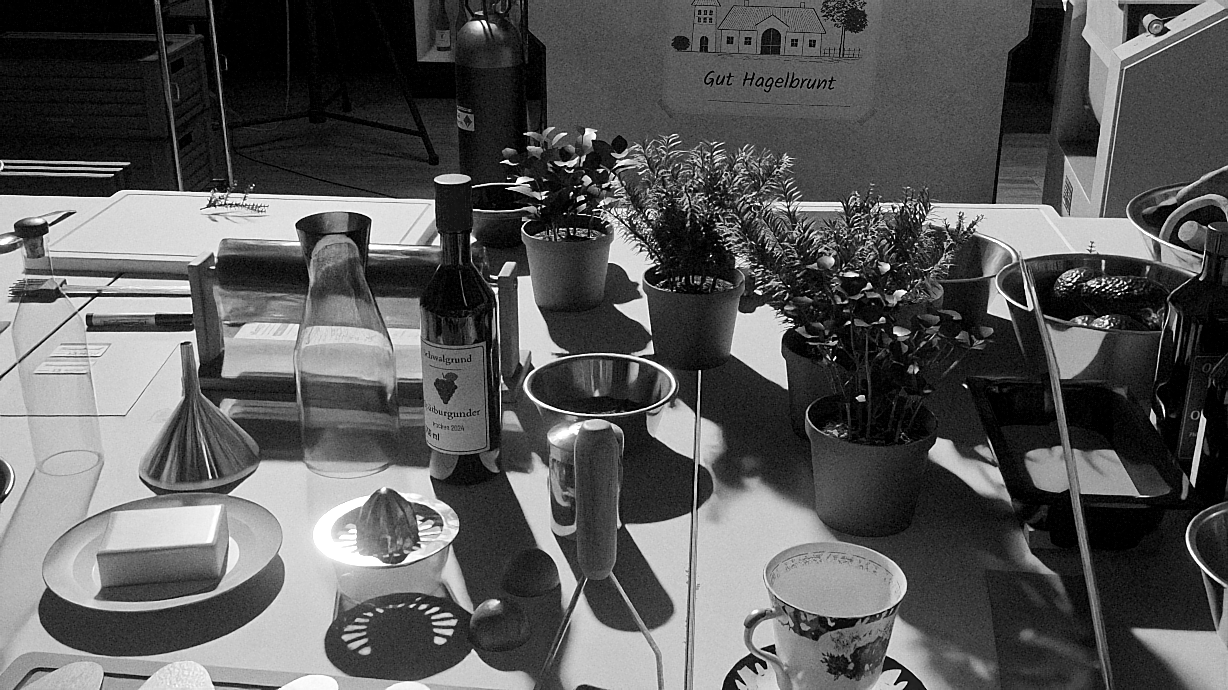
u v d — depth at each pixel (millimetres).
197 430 1387
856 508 1280
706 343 1629
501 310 1555
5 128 4046
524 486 1382
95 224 2088
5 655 1124
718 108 4018
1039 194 4893
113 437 1482
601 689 1074
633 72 3995
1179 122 3041
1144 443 1335
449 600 1196
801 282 1363
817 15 3900
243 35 6734
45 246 1994
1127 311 1562
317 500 1356
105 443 1469
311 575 1232
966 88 3951
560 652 1127
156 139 4028
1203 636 1150
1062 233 2054
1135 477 1343
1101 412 1444
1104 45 3387
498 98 4040
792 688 1005
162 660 1117
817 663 978
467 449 1363
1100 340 1508
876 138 4021
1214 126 3034
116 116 4004
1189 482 1255
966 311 1716
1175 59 2994
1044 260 1706
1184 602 1196
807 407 1454
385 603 1192
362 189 4929
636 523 1316
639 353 1691
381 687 1060
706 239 1594
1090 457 1396
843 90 3974
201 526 1228
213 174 4432
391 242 2014
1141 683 1091
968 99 3962
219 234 2046
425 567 1244
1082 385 1450
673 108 4026
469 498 1360
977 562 1253
